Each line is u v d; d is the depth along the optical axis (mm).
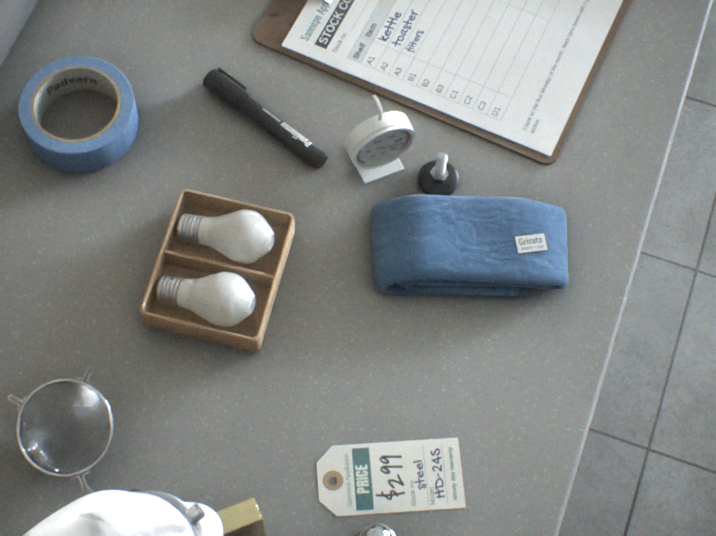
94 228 1175
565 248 1166
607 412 2076
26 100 1189
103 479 1076
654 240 2211
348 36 1266
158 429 1096
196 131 1221
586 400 1117
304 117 1231
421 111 1234
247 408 1106
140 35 1266
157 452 1087
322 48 1259
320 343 1133
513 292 1147
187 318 1135
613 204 1200
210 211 1180
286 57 1260
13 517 1060
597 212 1196
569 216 1194
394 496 1076
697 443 2058
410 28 1273
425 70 1252
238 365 1122
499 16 1282
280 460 1087
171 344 1129
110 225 1176
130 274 1156
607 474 2032
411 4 1285
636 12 1295
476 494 1079
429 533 1064
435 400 1114
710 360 2119
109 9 1278
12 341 1126
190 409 1104
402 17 1278
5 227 1172
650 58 1271
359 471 1084
